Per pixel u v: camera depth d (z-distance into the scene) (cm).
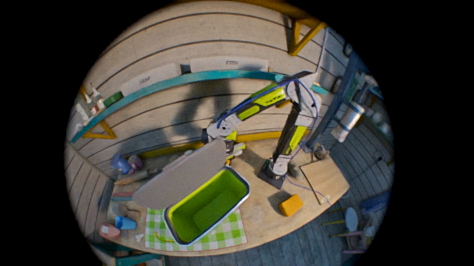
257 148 61.4
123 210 31.7
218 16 12.1
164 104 35.9
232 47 23.3
